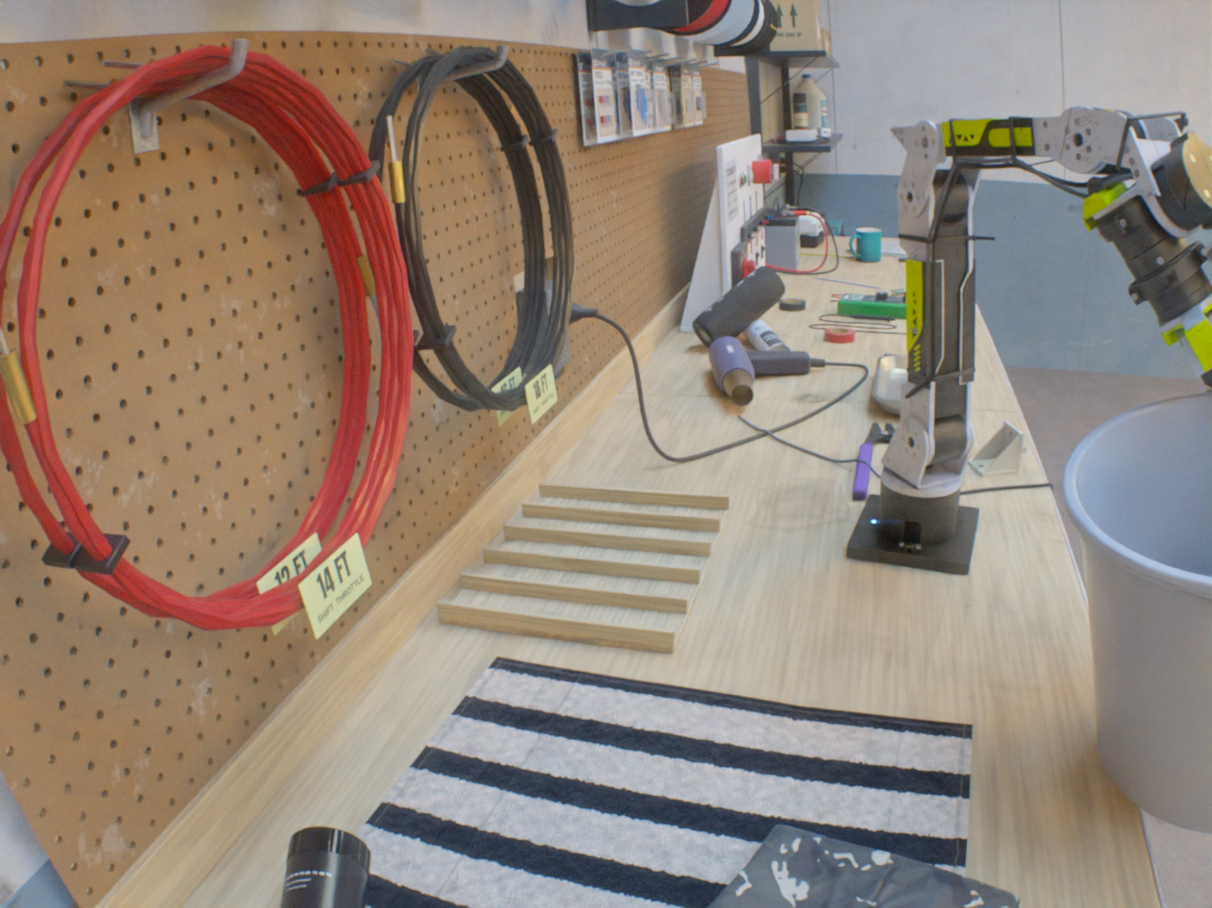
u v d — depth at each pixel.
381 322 0.687
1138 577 0.449
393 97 0.732
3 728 0.408
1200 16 3.283
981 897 0.489
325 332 0.724
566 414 1.289
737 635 0.838
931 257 0.808
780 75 4.044
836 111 4.130
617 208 1.499
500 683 0.788
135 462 0.522
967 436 0.892
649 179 1.691
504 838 0.606
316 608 0.563
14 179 0.400
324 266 0.714
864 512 1.019
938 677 0.742
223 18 0.574
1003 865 0.529
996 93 3.820
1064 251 4.010
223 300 0.596
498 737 0.717
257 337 0.638
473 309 0.995
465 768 0.682
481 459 1.040
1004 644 0.773
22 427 0.428
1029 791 0.591
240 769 0.616
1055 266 4.057
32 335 0.352
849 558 0.954
